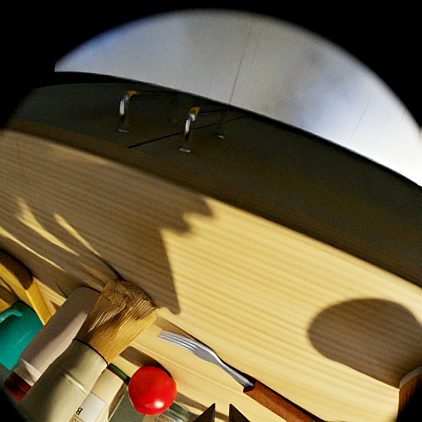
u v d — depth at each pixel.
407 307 0.101
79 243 0.169
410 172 0.137
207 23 0.128
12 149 0.137
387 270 0.098
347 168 0.358
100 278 0.188
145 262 0.153
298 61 0.126
